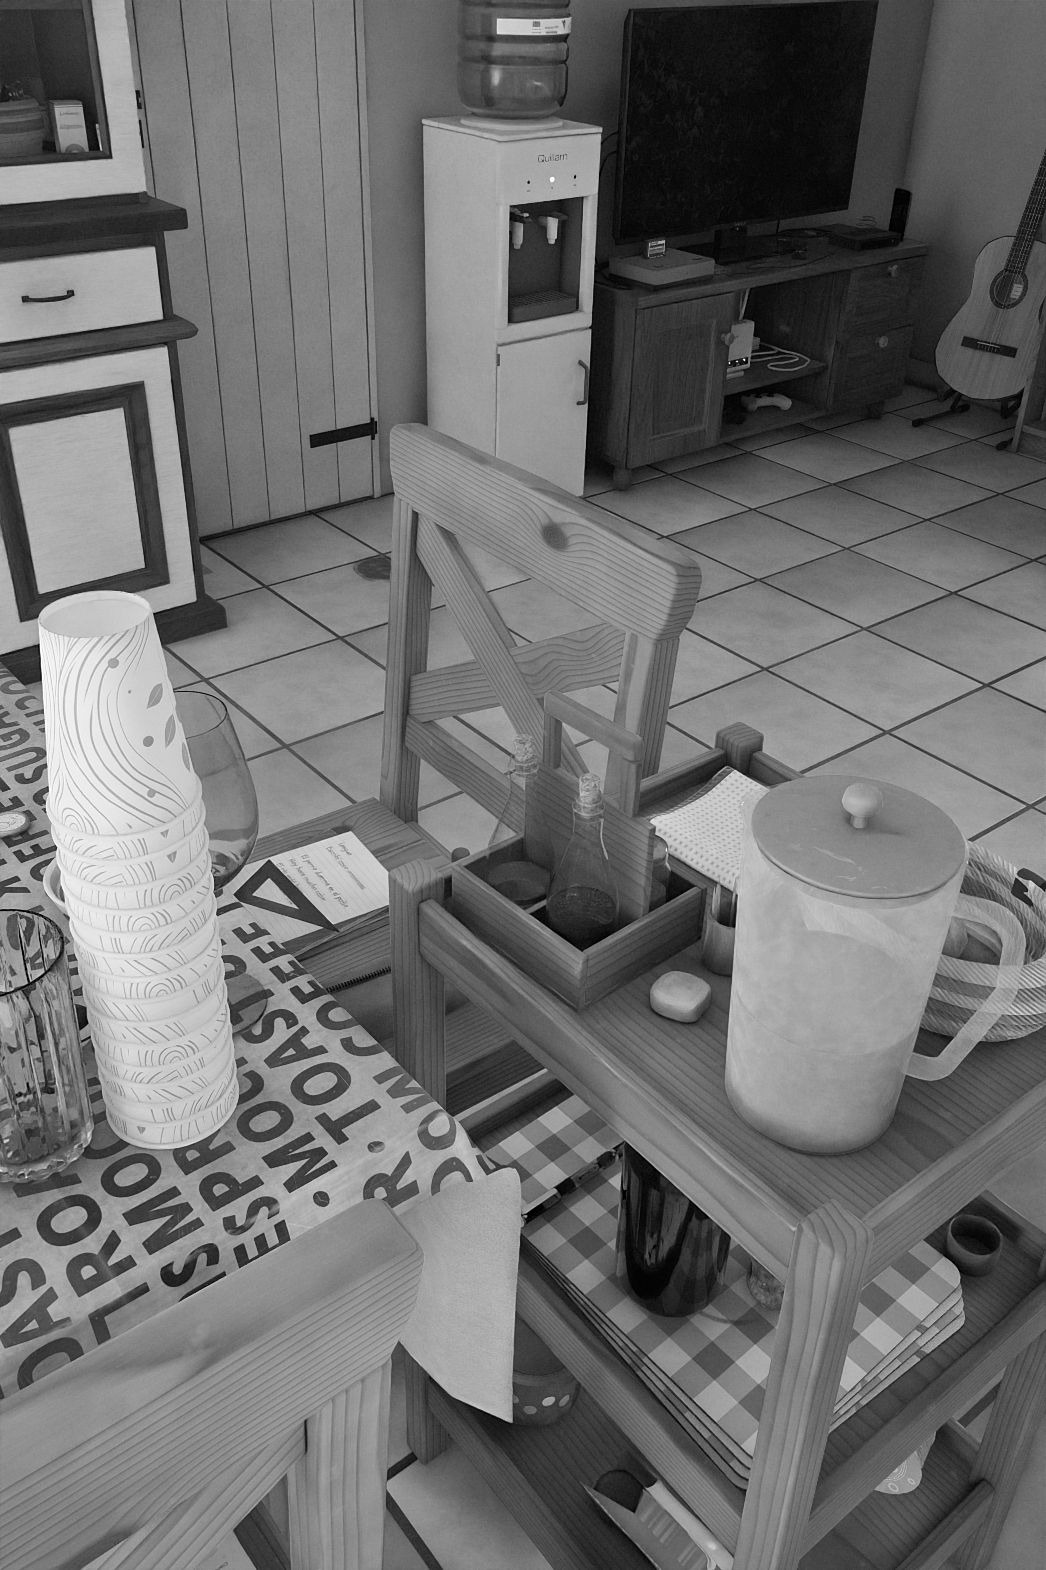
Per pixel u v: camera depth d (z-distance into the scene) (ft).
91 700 2.180
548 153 10.644
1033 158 14.011
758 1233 2.756
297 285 11.105
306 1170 2.641
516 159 10.484
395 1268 1.933
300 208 10.838
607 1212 3.920
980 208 14.627
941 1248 3.916
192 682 9.510
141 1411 1.717
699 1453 3.306
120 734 2.215
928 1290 3.732
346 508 12.286
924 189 15.070
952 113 14.543
